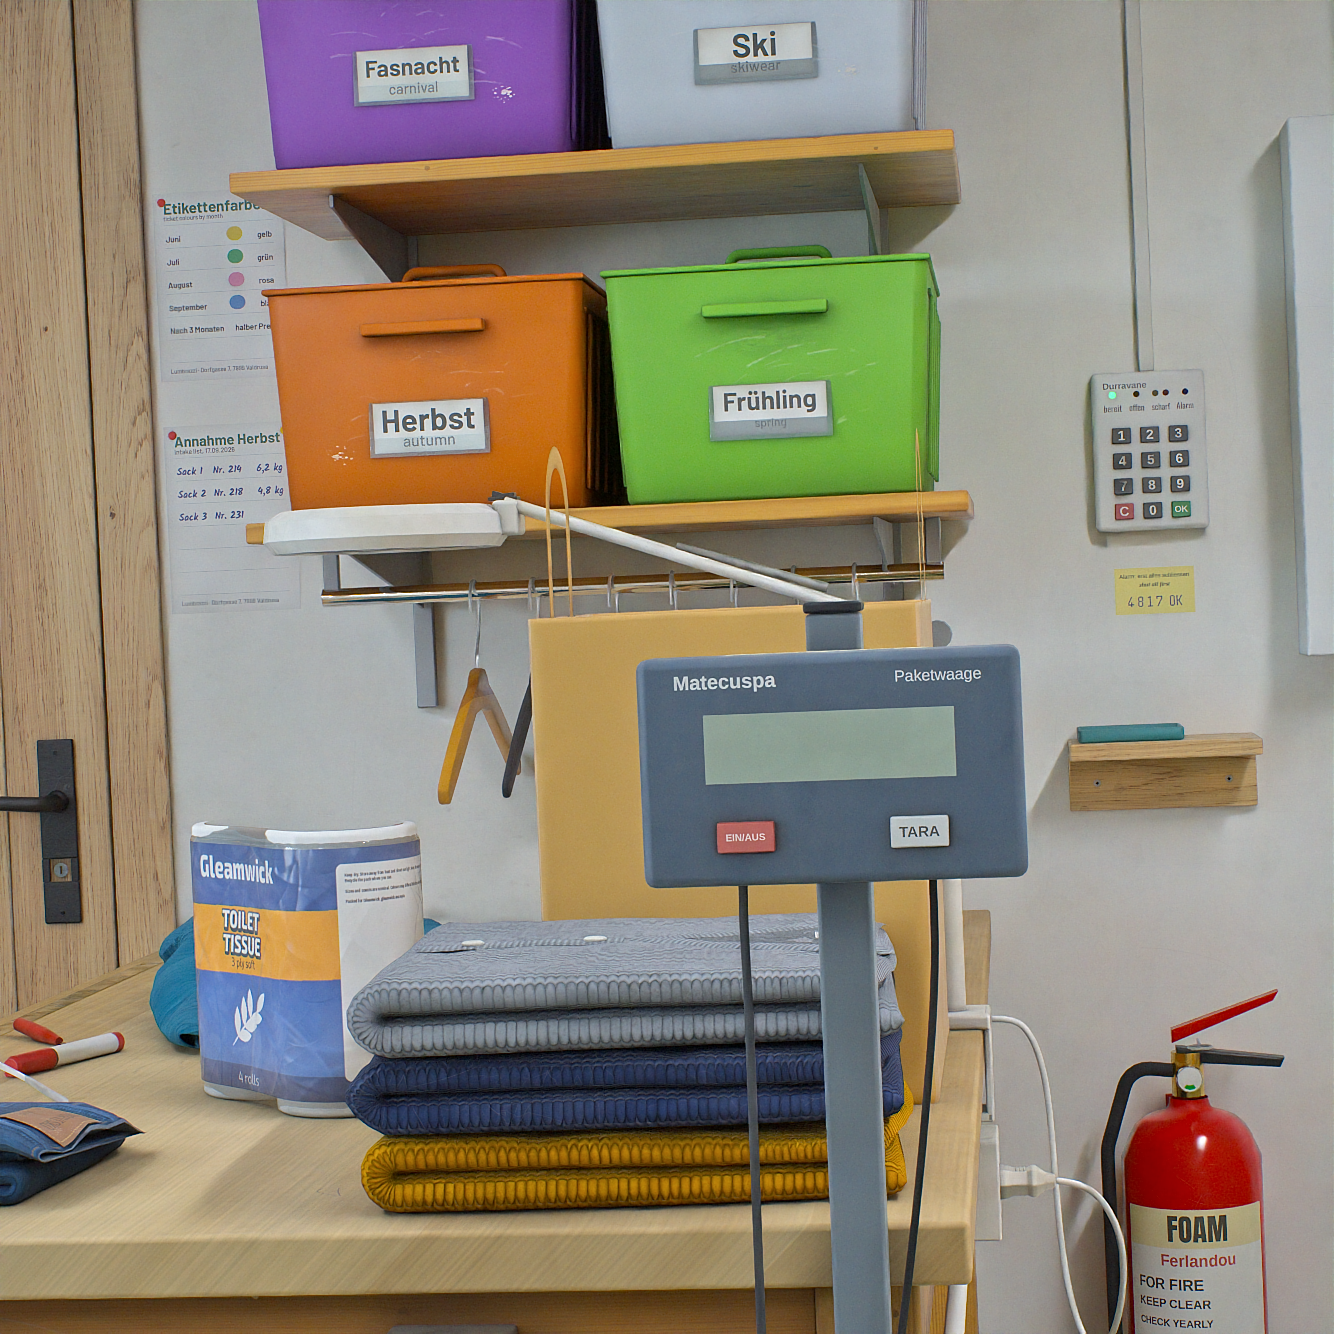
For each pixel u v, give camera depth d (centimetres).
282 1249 168.2
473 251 327.0
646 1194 170.2
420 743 329.3
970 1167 179.2
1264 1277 308.2
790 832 153.7
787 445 283.0
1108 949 321.1
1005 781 152.3
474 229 322.7
